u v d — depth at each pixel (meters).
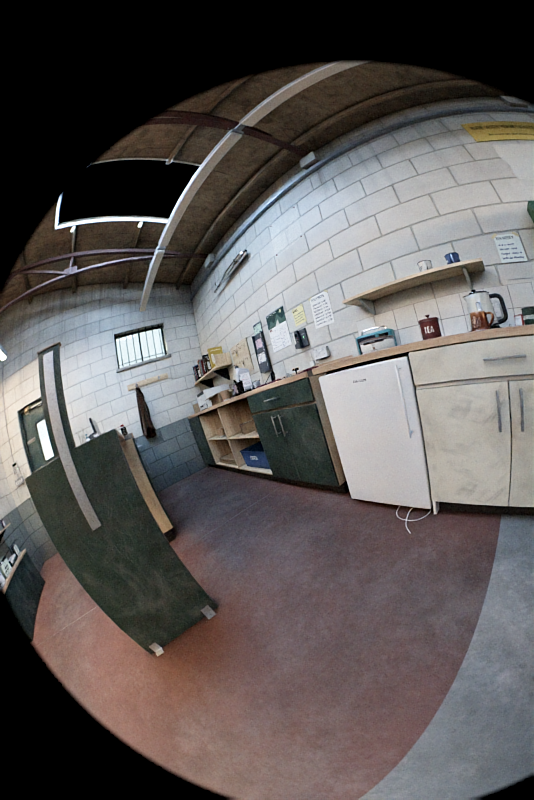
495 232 0.857
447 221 0.975
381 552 1.038
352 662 0.528
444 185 0.823
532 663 0.316
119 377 2.184
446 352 0.860
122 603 0.440
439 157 0.681
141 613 0.495
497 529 0.940
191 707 0.262
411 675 0.441
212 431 3.008
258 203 1.575
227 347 2.760
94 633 0.367
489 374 0.795
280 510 1.640
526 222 0.700
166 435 2.884
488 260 0.978
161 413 2.809
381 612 0.715
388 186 1.003
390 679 0.443
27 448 0.827
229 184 1.167
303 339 1.964
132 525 0.573
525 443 0.798
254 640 0.634
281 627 0.700
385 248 1.280
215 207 1.449
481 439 0.908
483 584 0.694
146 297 1.905
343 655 0.559
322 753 0.191
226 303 2.459
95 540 0.427
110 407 2.101
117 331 2.021
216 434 3.060
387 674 0.463
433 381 0.939
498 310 1.063
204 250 2.185
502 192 0.656
